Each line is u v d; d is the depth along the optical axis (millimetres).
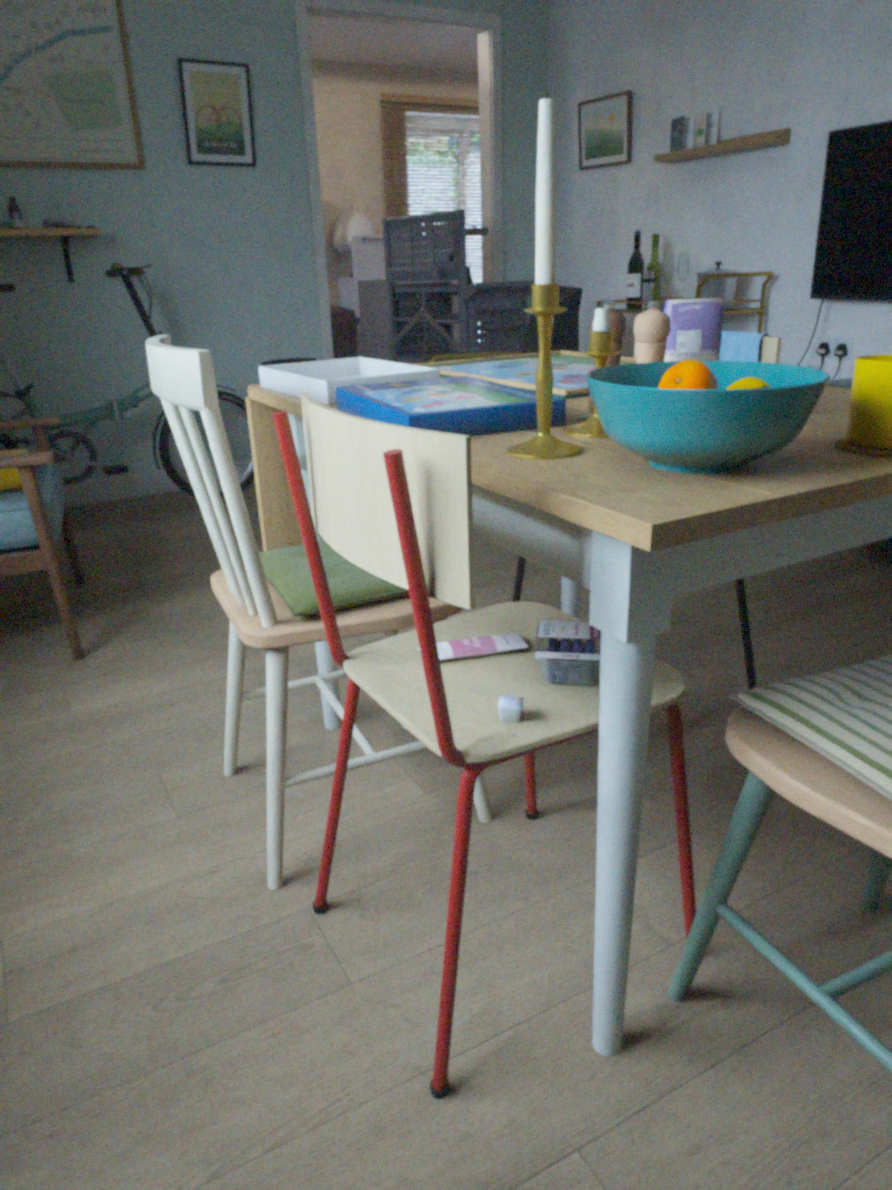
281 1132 996
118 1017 1160
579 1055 1081
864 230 2876
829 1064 1055
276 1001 1177
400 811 1584
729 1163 943
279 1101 1034
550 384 963
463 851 966
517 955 1243
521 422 1126
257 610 1342
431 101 7229
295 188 3868
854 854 1426
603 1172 939
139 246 3629
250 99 3633
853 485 828
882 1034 1093
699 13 3407
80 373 3669
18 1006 1183
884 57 2796
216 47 3537
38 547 2209
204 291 3814
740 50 3276
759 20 3175
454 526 803
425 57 6809
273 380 1597
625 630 836
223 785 1683
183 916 1341
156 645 2336
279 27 3630
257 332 3984
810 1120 987
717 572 896
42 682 2143
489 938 1276
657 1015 1135
